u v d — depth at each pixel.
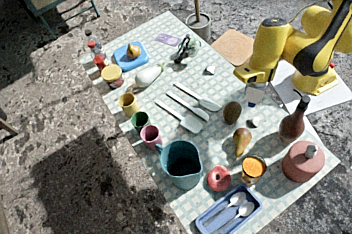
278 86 1.232
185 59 1.247
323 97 1.165
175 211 0.874
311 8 0.951
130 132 1.069
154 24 1.425
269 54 0.692
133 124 1.004
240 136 0.921
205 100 1.088
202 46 1.278
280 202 0.841
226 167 0.932
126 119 1.106
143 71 1.138
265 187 0.874
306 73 0.685
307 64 0.656
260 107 1.046
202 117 1.043
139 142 1.038
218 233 0.814
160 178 0.945
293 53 0.686
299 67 0.676
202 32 2.185
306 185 0.857
